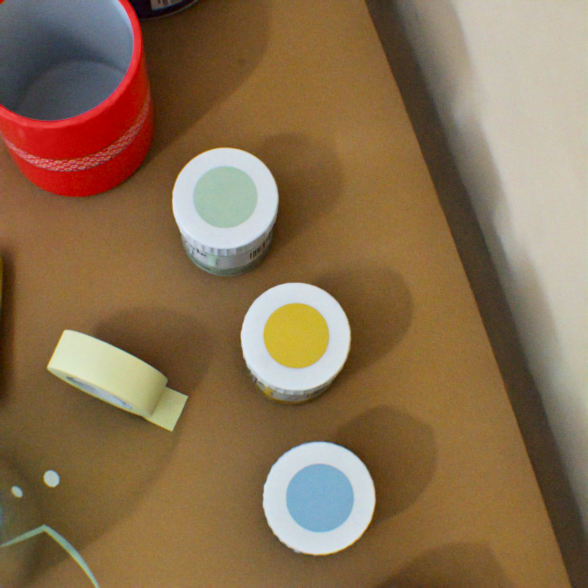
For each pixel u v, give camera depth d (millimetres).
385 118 604
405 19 646
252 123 600
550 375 576
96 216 584
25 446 553
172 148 595
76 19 554
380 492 556
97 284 575
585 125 441
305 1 620
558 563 551
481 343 577
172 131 597
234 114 601
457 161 630
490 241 613
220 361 568
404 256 586
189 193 531
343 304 578
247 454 558
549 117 477
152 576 541
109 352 511
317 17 617
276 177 593
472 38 543
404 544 550
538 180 513
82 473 552
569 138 462
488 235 614
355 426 563
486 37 523
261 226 529
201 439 558
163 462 555
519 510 557
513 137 529
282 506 498
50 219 582
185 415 561
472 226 638
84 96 596
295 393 521
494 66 524
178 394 563
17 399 559
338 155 598
